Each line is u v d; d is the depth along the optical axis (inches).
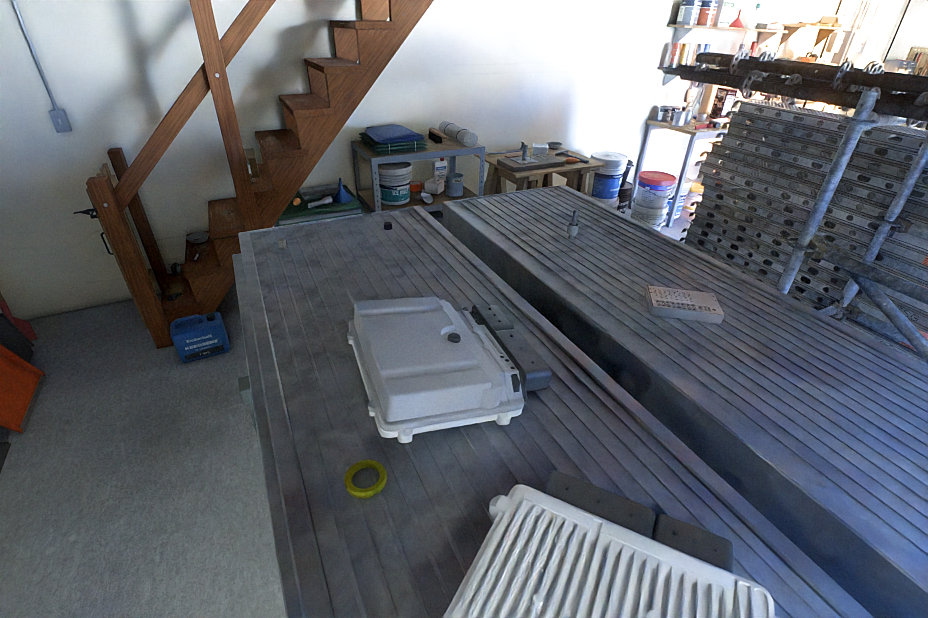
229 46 84.18
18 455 79.18
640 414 28.32
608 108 160.76
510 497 20.63
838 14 186.80
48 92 94.00
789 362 33.24
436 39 124.25
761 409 29.13
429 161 141.88
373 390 26.66
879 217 86.22
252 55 107.91
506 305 38.92
